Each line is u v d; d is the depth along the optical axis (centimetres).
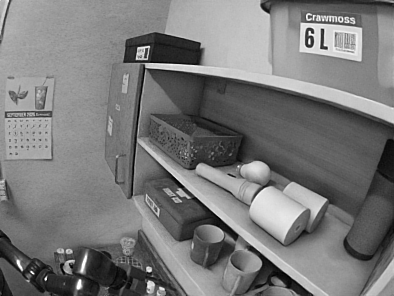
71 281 38.1
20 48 70.4
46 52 78.9
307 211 31.0
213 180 48.4
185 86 76.3
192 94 78.9
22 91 78.4
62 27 78.3
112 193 123.3
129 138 73.9
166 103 74.9
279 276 51.2
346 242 30.6
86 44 88.2
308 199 35.0
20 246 98.1
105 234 129.7
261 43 57.2
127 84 75.0
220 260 56.3
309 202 34.5
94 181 114.9
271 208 32.6
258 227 36.1
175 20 96.7
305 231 35.9
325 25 22.6
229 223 38.1
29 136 87.4
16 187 89.9
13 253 55.1
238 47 64.9
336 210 41.1
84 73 93.2
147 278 53.1
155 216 71.4
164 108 75.2
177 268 104.9
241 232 35.6
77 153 104.8
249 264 49.0
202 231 57.6
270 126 56.9
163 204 65.6
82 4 78.5
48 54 79.8
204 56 79.7
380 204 24.9
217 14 71.5
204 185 48.6
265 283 48.1
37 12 67.8
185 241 62.2
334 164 41.9
